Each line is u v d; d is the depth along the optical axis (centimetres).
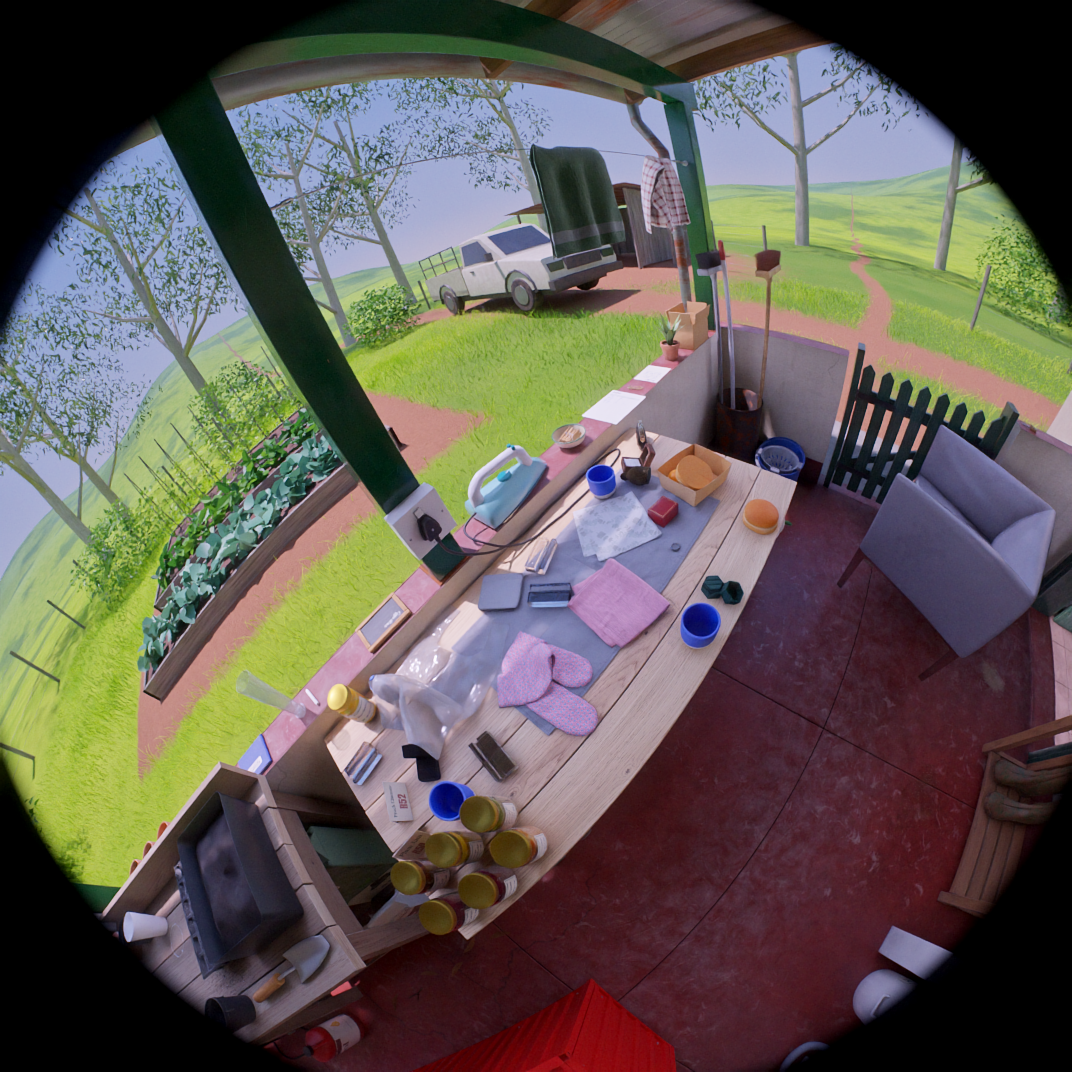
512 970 69.6
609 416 118.5
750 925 62.8
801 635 129.2
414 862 45.3
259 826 48.4
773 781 96.9
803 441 167.2
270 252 32.2
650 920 75.8
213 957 20.1
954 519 65.1
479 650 81.9
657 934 71.1
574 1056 27.3
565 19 27.3
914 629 106.2
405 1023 51.2
